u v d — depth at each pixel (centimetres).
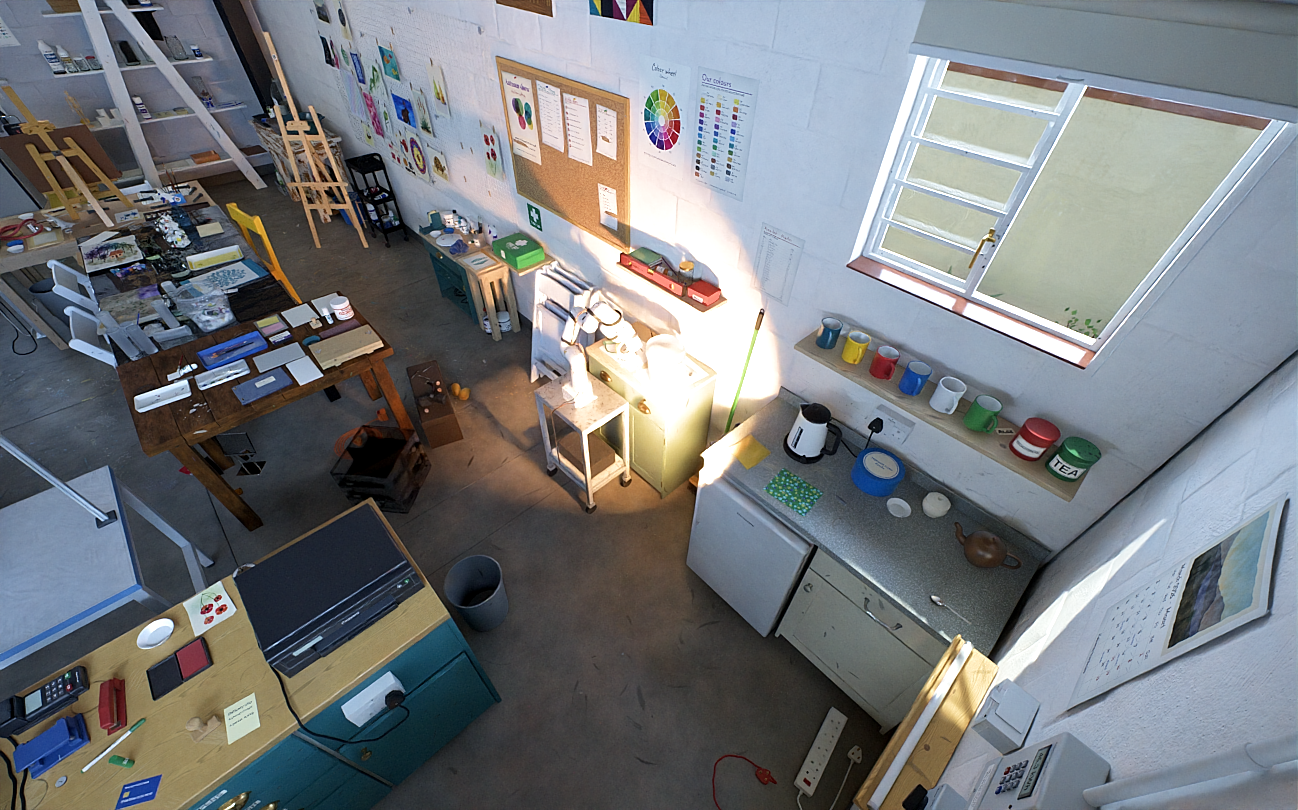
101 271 334.6
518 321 421.4
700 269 244.4
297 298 423.2
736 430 227.0
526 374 388.7
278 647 139.3
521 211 343.5
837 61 157.0
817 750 215.4
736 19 173.5
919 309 175.2
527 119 286.2
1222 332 123.1
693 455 306.8
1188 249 120.8
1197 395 132.0
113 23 505.5
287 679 146.3
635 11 198.7
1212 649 71.3
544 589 267.7
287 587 149.3
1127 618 98.6
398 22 343.4
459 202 409.7
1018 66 123.9
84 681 142.3
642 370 270.2
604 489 314.2
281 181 605.5
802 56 163.8
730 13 174.0
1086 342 152.6
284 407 357.7
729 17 174.9
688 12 185.7
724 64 184.9
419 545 284.1
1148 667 80.8
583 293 312.0
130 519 291.5
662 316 284.5
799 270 203.4
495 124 311.8
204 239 368.5
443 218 450.8
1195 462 126.4
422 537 287.7
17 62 479.4
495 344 413.9
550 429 348.8
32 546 191.5
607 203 269.8
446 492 309.9
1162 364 134.2
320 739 152.5
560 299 326.2
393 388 301.7
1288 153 103.7
